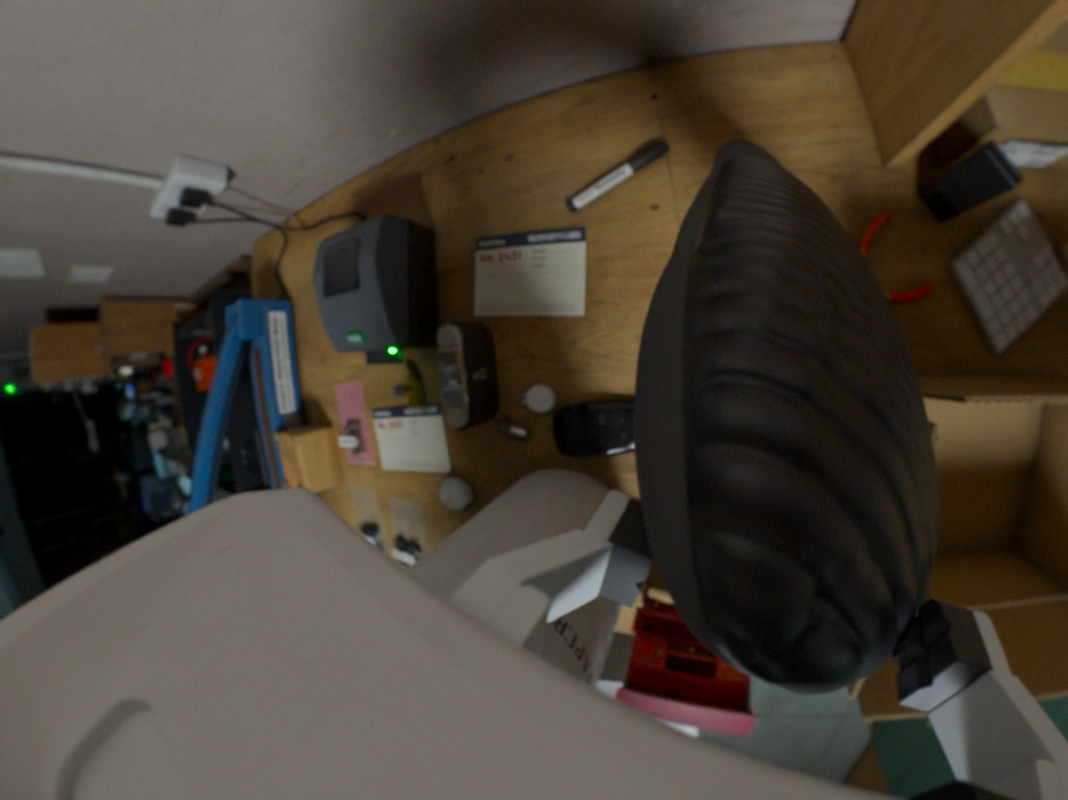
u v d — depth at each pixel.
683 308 0.063
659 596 0.432
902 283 0.267
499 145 0.443
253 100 0.318
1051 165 0.133
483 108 0.441
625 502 0.074
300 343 0.685
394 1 0.236
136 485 4.168
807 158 0.291
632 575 0.064
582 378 0.442
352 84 0.344
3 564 2.326
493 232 0.466
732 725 0.227
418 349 0.545
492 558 0.058
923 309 0.259
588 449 0.434
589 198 0.393
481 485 0.529
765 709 1.119
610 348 0.422
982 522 0.233
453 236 0.493
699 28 0.279
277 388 0.645
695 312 0.059
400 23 0.266
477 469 0.528
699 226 0.087
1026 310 0.187
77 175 0.273
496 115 0.438
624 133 0.373
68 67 0.142
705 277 0.061
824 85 0.261
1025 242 0.176
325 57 0.288
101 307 0.766
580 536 0.065
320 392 0.672
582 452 0.440
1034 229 0.167
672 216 0.368
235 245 0.752
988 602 0.169
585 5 0.262
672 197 0.364
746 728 0.222
